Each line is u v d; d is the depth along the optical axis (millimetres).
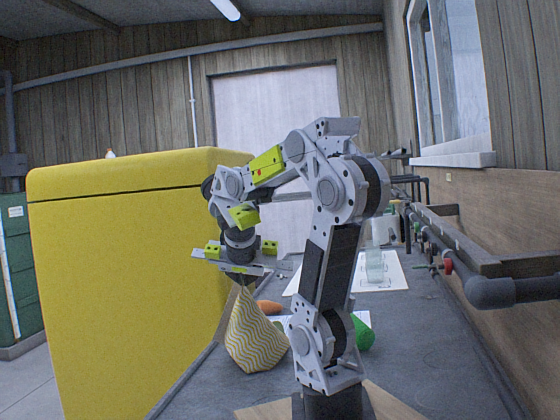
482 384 775
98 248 1742
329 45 3760
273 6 3575
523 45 651
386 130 3753
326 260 625
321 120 595
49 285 1797
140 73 4030
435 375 842
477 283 449
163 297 1709
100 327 1768
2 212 3282
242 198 775
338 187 574
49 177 1763
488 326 935
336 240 623
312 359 658
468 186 1065
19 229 3453
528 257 524
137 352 1747
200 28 3911
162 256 1697
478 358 809
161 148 4059
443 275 1544
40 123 4234
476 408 698
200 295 1682
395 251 2076
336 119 602
